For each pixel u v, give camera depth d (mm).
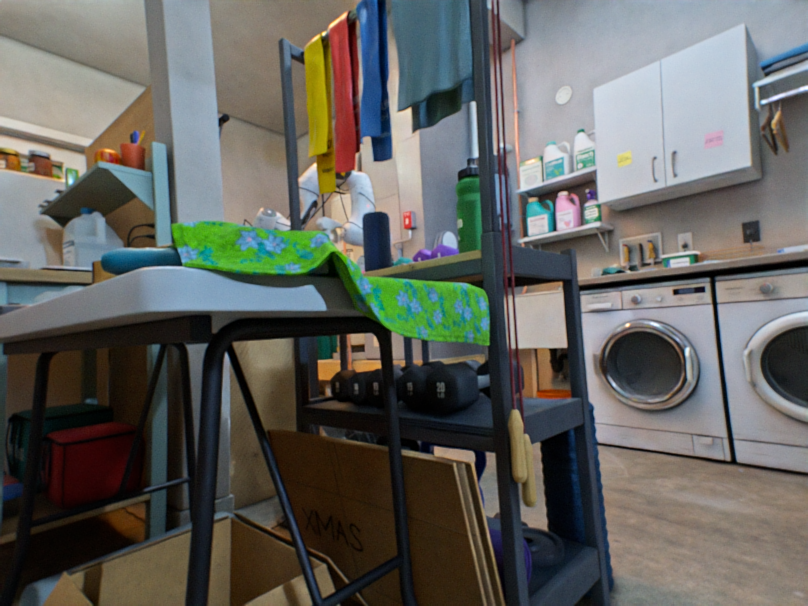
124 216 2329
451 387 1049
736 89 2483
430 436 1008
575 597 1019
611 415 2541
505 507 882
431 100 1153
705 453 2266
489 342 906
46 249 2110
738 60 2483
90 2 3529
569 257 1157
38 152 2178
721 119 2518
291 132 1398
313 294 590
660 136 2700
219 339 631
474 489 805
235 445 1930
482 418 999
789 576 1283
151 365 1588
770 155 2648
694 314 2291
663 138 2697
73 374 2137
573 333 1155
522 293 3496
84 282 1461
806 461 2042
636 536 1504
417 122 1159
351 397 1314
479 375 1251
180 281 479
